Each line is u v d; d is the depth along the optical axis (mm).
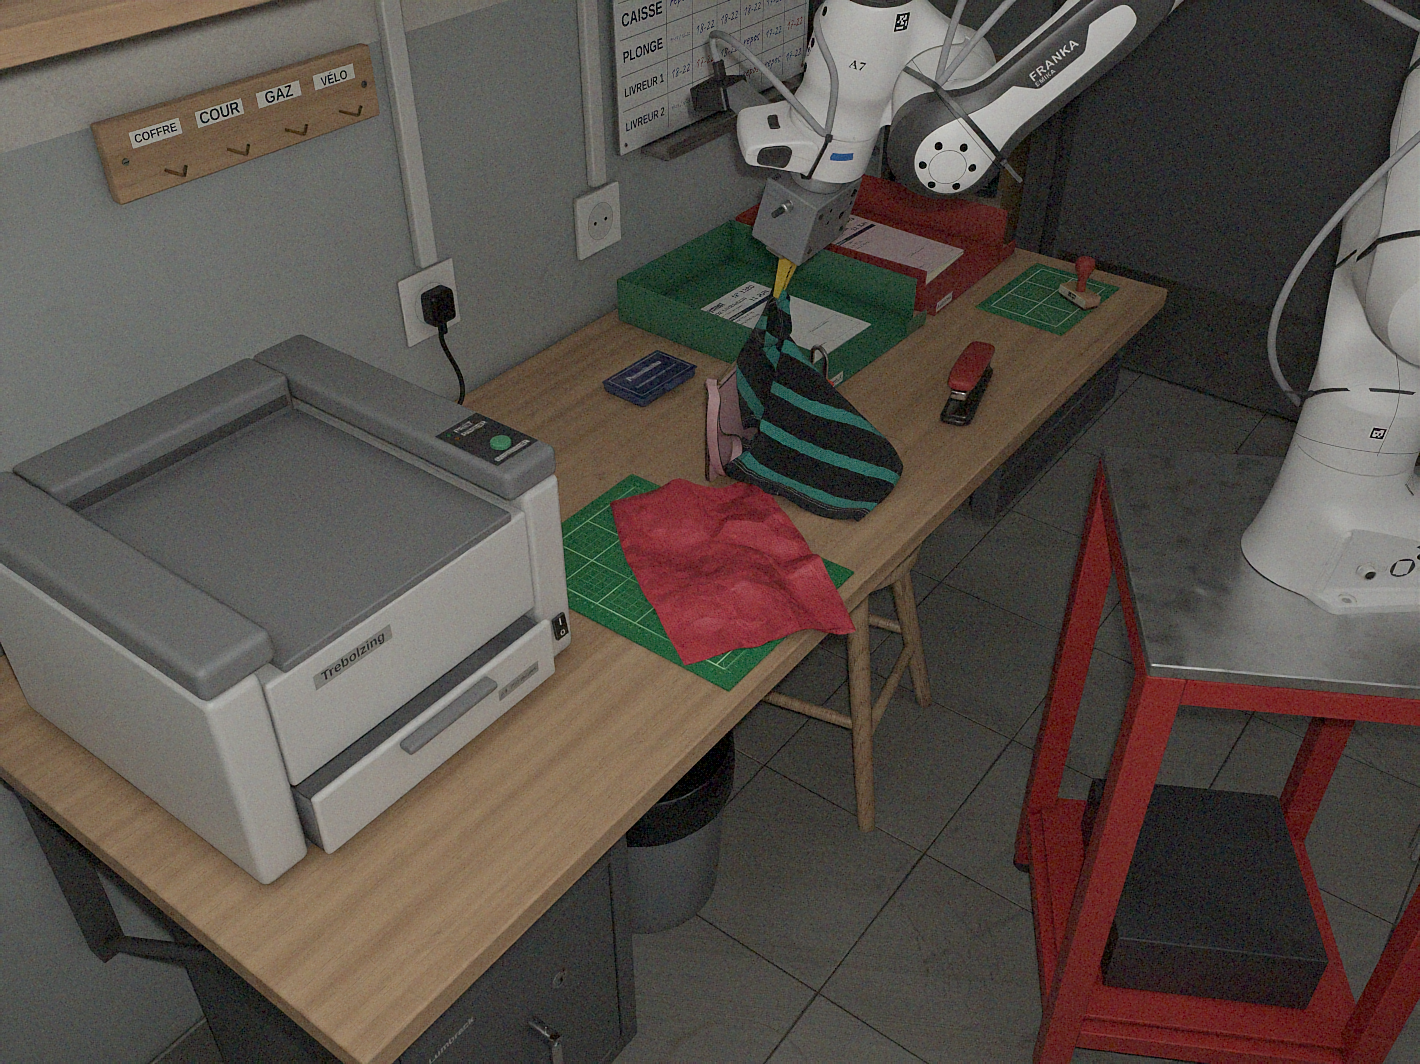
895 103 1144
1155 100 2820
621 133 1664
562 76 1557
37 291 1133
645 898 1811
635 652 1233
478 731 1123
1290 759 2148
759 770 2128
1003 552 2595
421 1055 1311
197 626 908
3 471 1169
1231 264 2889
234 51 1200
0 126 1059
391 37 1318
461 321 1571
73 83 1093
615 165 1697
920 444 1525
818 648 2364
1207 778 2114
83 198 1135
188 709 910
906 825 2033
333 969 957
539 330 1695
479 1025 1386
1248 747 2169
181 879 1022
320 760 999
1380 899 1927
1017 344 1720
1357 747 2171
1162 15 1030
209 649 889
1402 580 1296
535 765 1117
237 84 1196
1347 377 1207
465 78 1435
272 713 941
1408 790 2096
